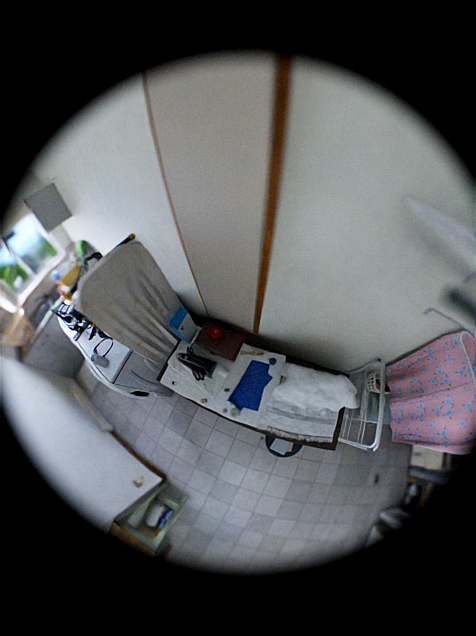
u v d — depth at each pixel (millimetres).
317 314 670
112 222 641
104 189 433
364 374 877
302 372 659
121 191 436
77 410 860
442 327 340
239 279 638
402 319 445
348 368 1010
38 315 881
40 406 455
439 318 328
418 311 375
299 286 581
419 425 334
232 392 809
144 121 183
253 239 450
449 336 318
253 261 527
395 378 618
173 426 1205
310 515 629
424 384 405
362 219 283
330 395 604
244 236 452
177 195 386
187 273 812
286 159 245
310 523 565
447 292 115
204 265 647
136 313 674
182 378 850
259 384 846
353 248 360
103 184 406
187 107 147
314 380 624
